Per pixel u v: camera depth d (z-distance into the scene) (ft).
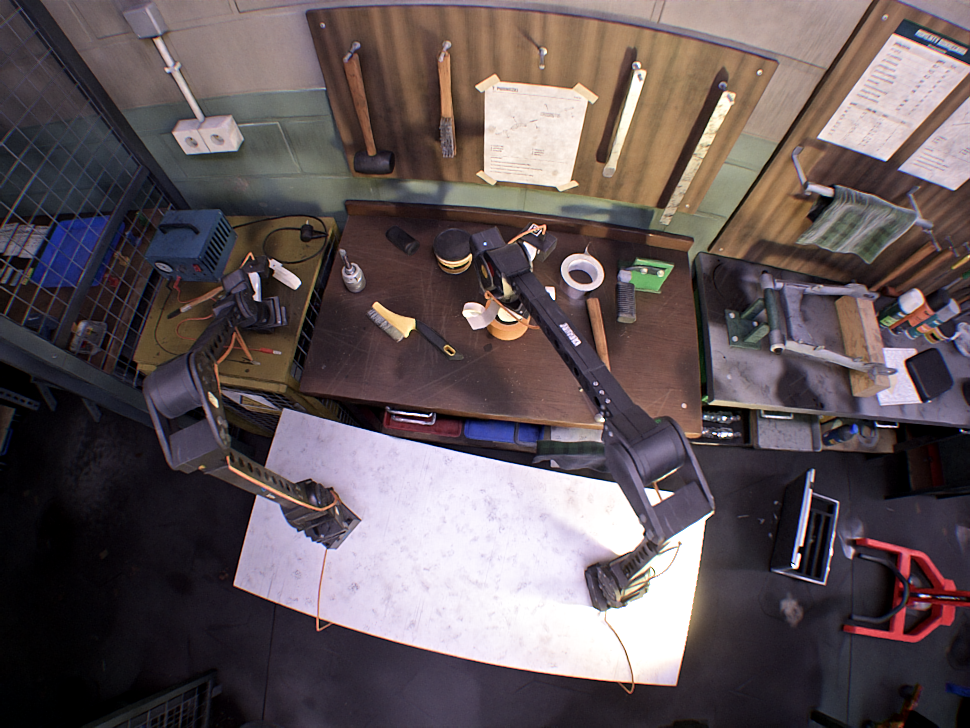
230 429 6.215
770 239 3.614
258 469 2.051
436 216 4.072
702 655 5.077
